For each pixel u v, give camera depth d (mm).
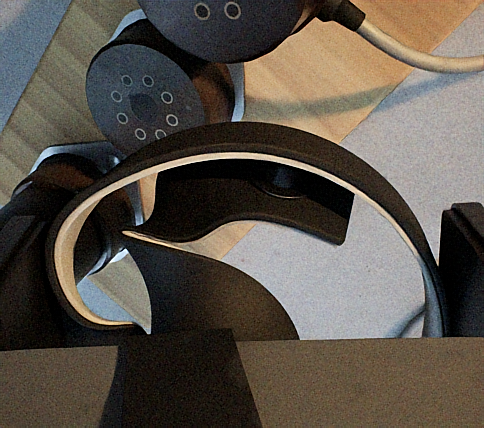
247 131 157
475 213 153
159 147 155
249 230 233
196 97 195
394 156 219
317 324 266
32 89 236
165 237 152
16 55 256
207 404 80
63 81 230
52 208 226
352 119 198
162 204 163
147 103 202
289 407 81
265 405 82
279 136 155
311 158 146
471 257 142
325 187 162
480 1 170
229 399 81
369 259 242
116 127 211
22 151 253
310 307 263
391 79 187
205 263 150
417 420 78
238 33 146
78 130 238
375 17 181
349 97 195
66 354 98
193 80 193
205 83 195
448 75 200
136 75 199
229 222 151
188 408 79
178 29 151
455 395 84
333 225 154
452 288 156
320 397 83
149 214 245
